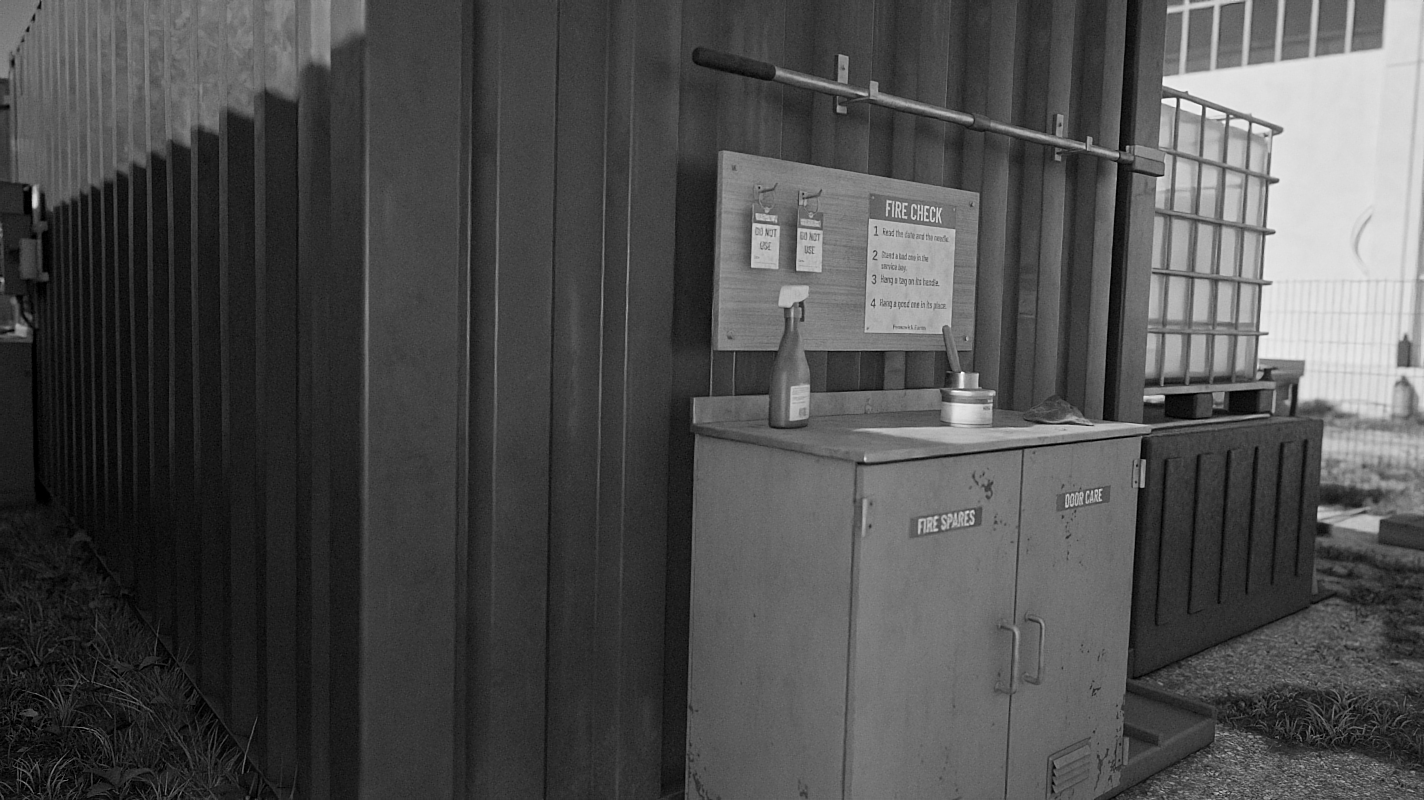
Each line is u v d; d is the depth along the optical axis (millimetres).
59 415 4555
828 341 2098
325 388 1714
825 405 2112
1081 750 2058
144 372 3011
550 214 1725
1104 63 2806
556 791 1875
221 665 2401
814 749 1673
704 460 1884
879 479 1600
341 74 1567
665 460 1926
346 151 1558
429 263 1585
